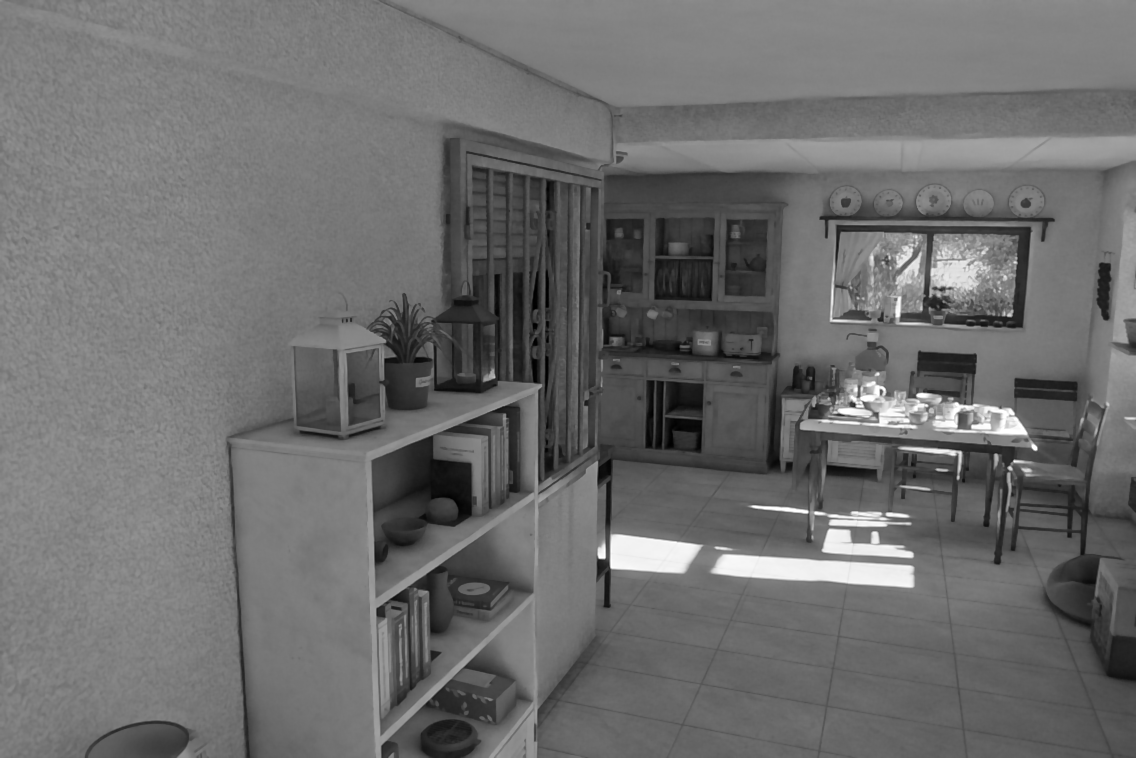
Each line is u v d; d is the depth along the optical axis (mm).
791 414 7203
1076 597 4148
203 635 1670
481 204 2934
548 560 3399
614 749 3122
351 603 1646
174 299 1551
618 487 6469
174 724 1376
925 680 3625
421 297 2366
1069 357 6442
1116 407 5717
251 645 1749
